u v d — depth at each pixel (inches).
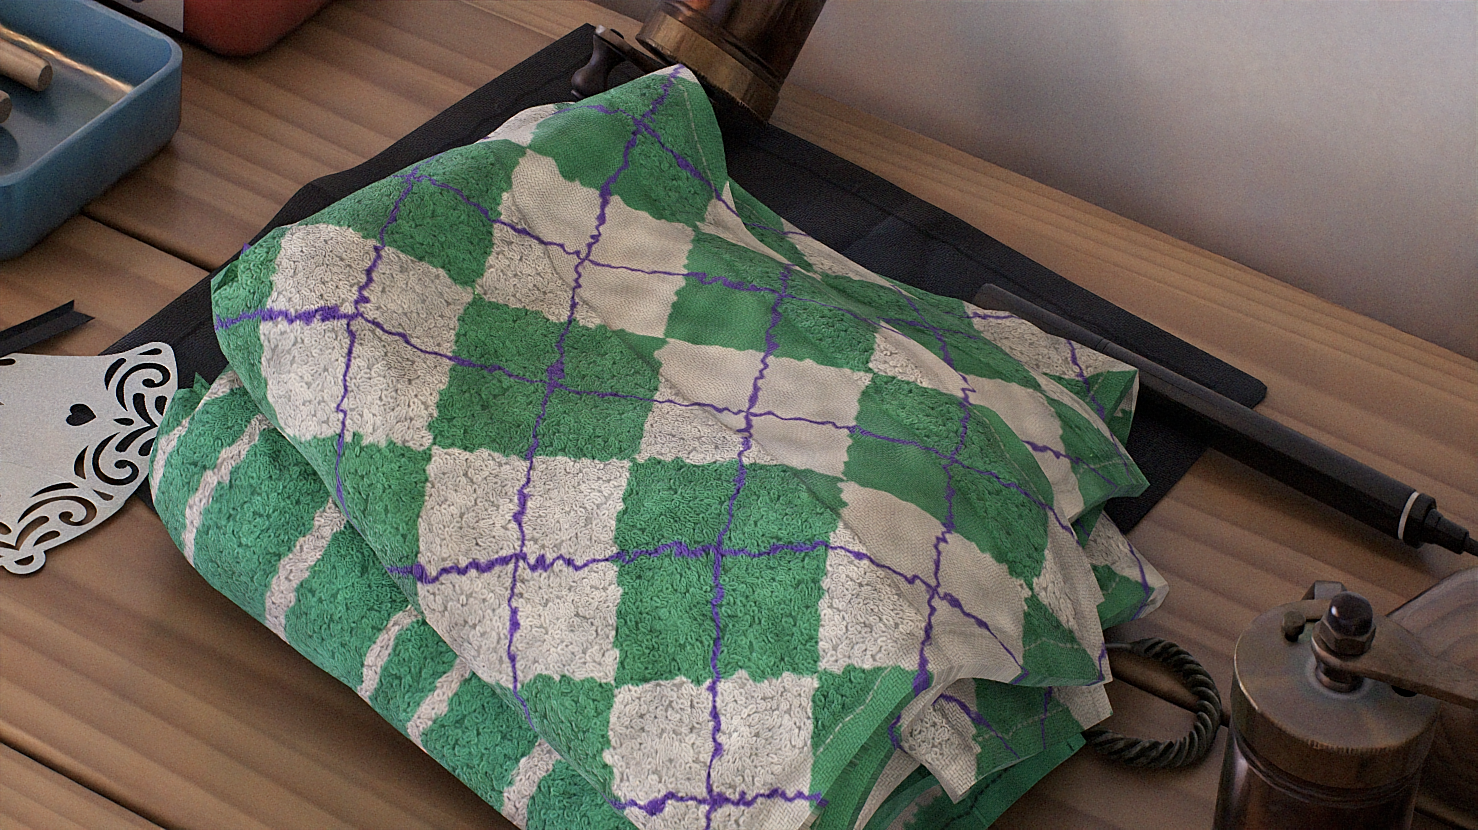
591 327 36.43
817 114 44.66
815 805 33.14
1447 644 35.56
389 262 36.15
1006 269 42.56
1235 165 44.49
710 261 37.39
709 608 33.86
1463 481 40.50
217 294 36.18
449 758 35.15
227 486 36.26
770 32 43.04
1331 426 41.02
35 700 35.91
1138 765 36.54
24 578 37.21
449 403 35.31
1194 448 40.42
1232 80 44.06
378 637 35.52
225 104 43.71
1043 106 45.43
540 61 44.88
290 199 41.96
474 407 35.35
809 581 33.69
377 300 35.78
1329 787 30.61
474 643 34.56
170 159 42.78
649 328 36.50
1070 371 39.84
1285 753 30.58
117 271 41.14
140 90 41.94
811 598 33.62
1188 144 44.68
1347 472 39.52
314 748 35.79
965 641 33.63
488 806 35.42
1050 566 35.16
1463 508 40.15
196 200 42.23
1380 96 43.22
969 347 38.42
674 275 37.17
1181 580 38.82
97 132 41.42
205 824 34.88
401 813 35.24
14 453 38.51
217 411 36.65
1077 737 36.56
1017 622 34.45
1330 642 30.74
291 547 35.92
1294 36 43.45
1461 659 35.42
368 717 36.18
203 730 35.83
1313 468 39.65
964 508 34.96
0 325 40.23
